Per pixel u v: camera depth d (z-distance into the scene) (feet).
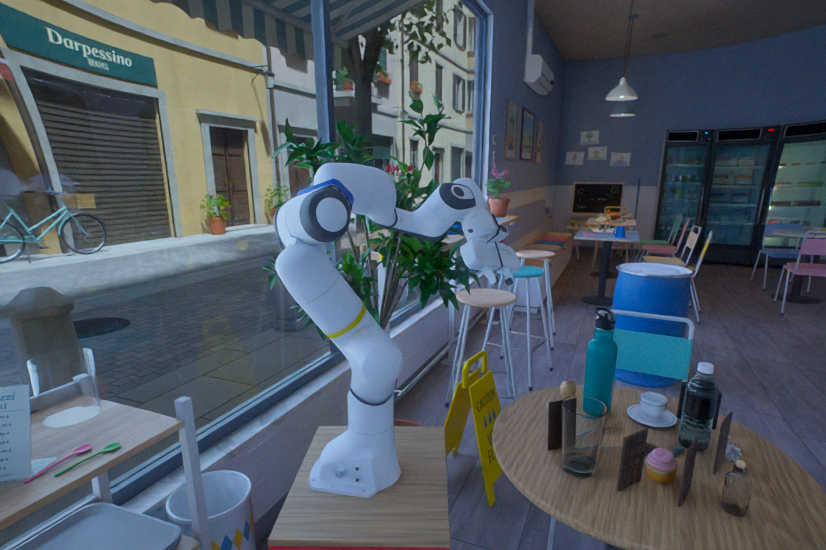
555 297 17.653
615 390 4.562
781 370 11.194
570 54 24.843
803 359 11.888
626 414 4.109
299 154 4.977
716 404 3.491
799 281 17.301
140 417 3.270
